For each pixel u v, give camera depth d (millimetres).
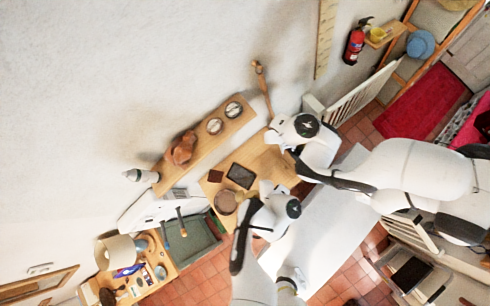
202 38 372
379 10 723
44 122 211
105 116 331
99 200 511
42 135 220
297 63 740
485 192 187
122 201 634
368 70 1503
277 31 509
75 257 611
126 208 696
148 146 532
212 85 534
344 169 914
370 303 1336
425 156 232
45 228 351
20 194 227
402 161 260
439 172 209
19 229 259
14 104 143
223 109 637
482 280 482
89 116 295
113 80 288
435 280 741
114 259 629
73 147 305
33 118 186
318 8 512
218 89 569
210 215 1744
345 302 1378
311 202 898
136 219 686
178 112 522
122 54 264
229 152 1047
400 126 1714
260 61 587
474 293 487
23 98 153
